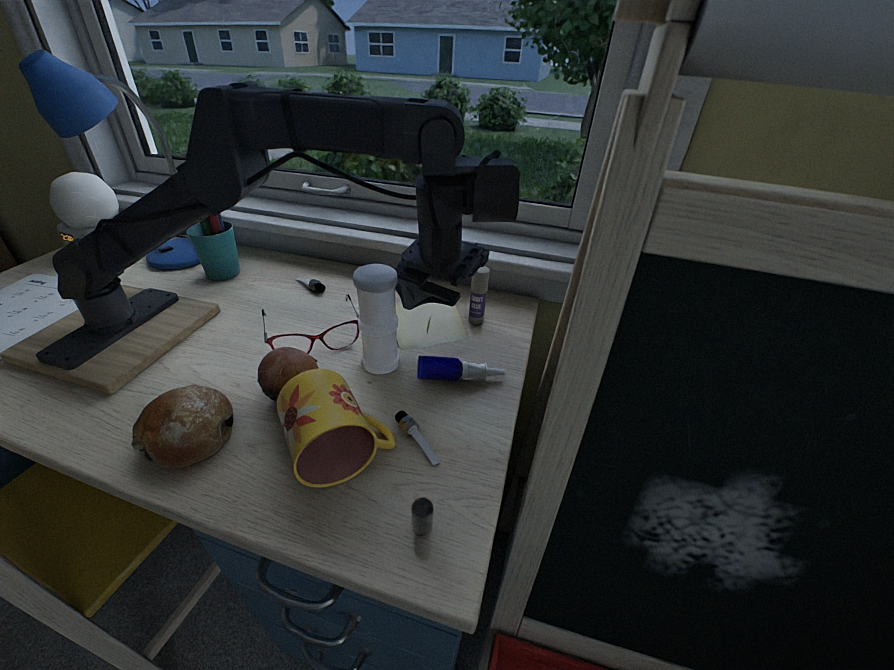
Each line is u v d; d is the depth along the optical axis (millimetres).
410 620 445
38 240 1151
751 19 221
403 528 382
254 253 857
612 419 377
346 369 565
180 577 977
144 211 463
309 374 430
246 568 522
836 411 317
